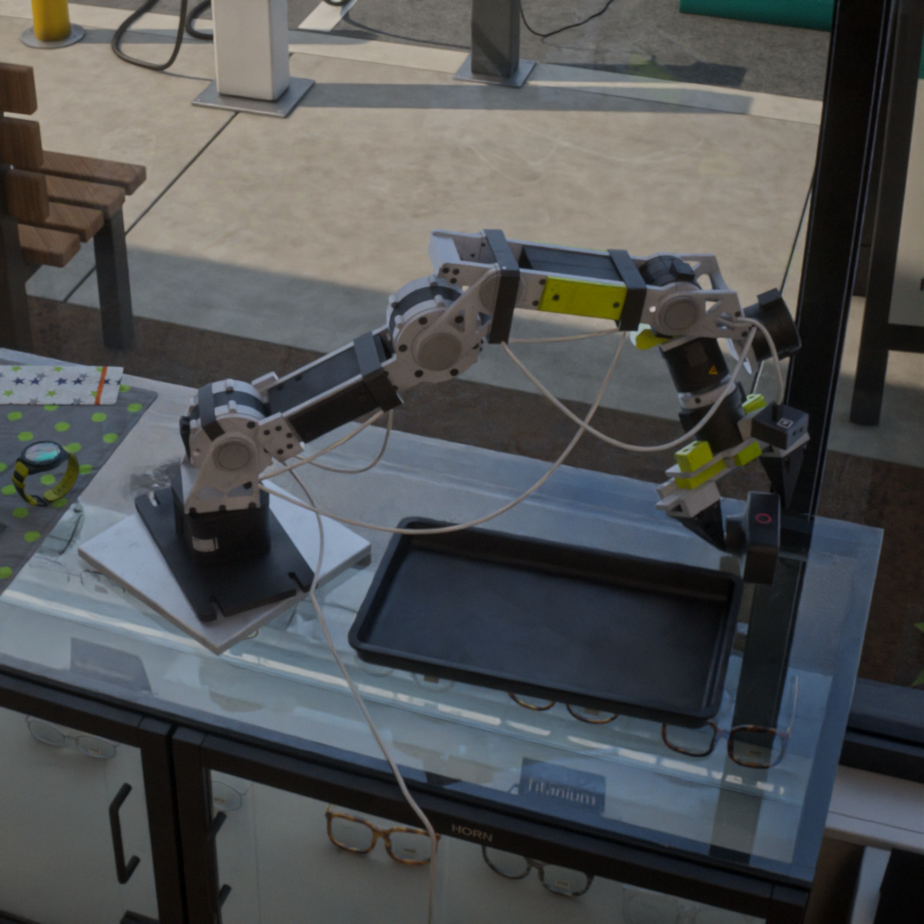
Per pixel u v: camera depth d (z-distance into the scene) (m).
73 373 2.174
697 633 1.704
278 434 1.741
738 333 1.707
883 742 2.118
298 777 1.613
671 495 1.754
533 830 1.529
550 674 1.674
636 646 1.697
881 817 2.071
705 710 1.579
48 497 1.964
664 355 1.757
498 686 1.657
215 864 1.682
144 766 1.701
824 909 2.173
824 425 1.930
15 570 1.867
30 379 2.169
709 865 1.475
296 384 1.772
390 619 1.759
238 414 1.740
